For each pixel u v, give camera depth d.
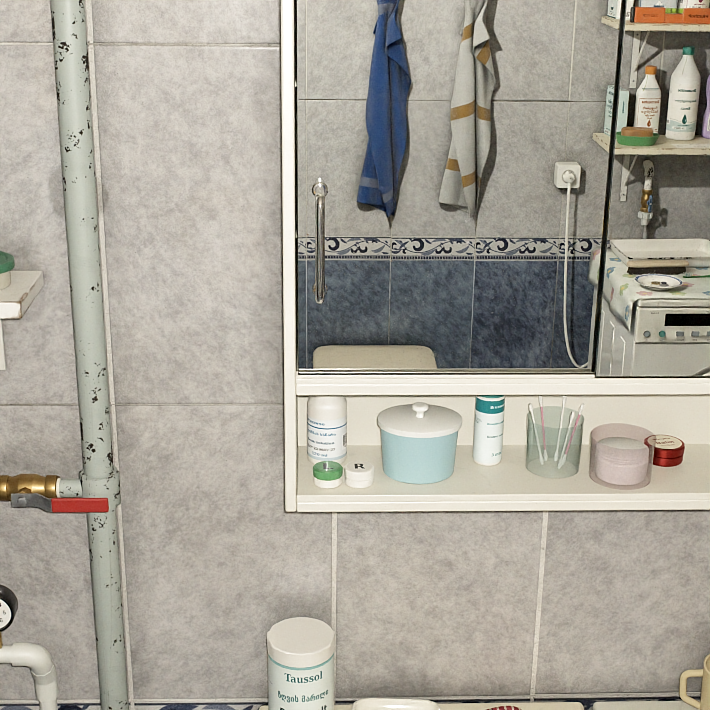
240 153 1.311
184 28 1.265
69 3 1.189
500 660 1.543
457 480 1.342
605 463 1.326
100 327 1.312
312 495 1.288
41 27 1.260
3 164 1.307
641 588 1.514
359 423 1.417
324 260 1.171
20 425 1.411
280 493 1.452
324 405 1.344
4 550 1.467
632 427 1.430
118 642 1.445
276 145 1.309
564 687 1.561
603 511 1.475
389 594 1.505
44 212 1.326
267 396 1.409
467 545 1.485
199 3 1.257
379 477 1.347
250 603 1.503
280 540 1.474
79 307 1.297
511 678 1.553
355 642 1.527
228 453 1.432
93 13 1.257
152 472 1.438
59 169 1.311
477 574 1.499
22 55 1.269
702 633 1.539
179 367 1.393
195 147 1.307
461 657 1.540
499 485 1.332
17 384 1.394
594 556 1.496
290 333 1.224
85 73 1.221
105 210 1.328
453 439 1.327
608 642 1.539
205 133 1.302
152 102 1.289
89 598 1.493
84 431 1.349
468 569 1.496
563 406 1.370
